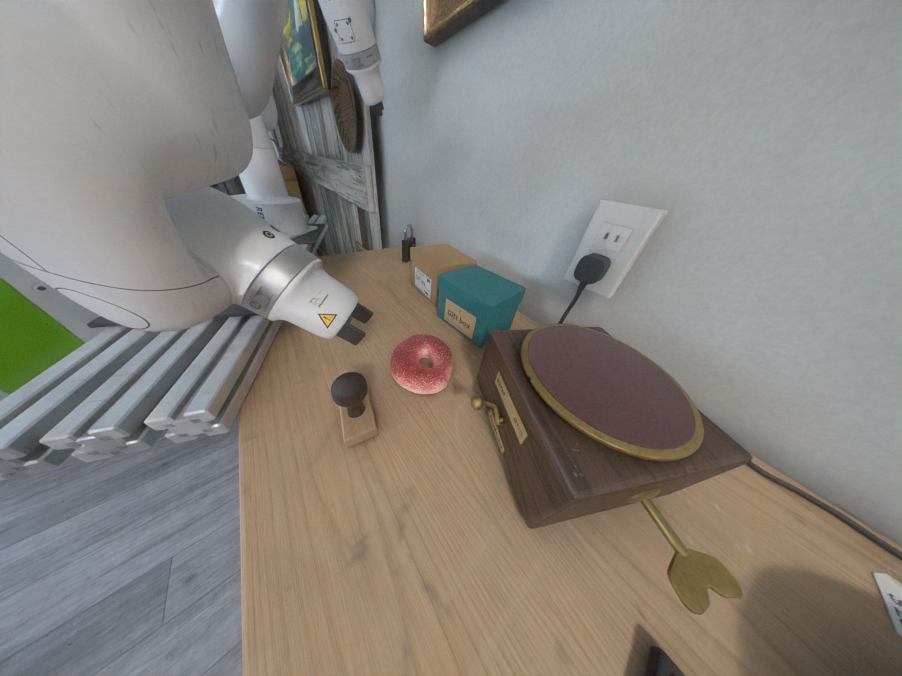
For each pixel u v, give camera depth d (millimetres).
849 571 172
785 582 163
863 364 188
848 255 179
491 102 376
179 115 101
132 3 82
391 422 229
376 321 366
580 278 295
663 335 289
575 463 131
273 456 193
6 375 828
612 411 149
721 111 205
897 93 150
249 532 154
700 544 175
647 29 224
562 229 348
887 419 188
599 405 152
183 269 128
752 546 178
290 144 1668
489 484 193
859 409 196
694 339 267
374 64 422
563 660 126
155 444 894
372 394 253
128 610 583
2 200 80
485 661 124
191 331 250
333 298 209
